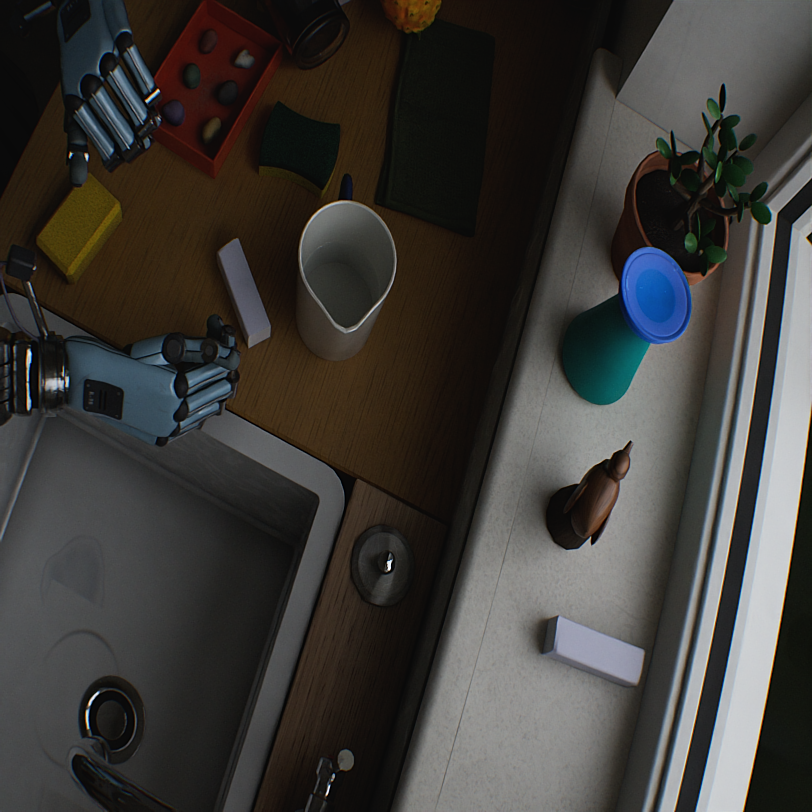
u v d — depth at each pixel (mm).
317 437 896
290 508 973
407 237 972
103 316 876
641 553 779
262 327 882
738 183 650
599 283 837
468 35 1045
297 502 940
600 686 742
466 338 958
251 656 1051
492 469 771
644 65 843
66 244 854
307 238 839
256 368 899
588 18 1079
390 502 886
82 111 712
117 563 1040
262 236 935
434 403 932
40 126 910
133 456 1075
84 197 870
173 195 924
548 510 762
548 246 840
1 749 953
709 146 686
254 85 974
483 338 962
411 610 864
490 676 724
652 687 734
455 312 962
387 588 857
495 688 722
